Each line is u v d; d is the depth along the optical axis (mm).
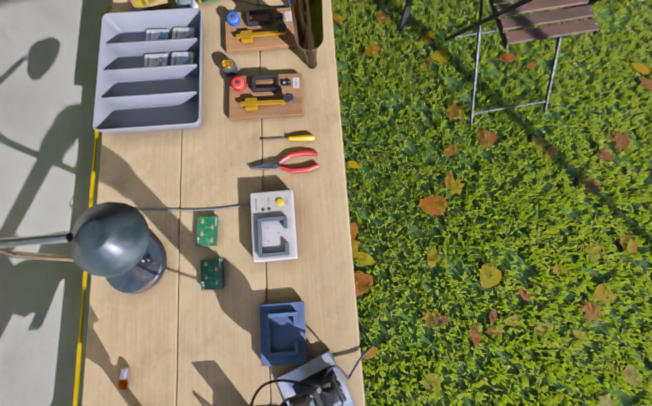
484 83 1778
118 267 435
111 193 854
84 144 1023
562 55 1820
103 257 423
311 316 797
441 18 1832
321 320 795
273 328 769
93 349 775
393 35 1834
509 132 1710
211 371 768
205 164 873
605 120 1741
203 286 795
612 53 1808
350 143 1698
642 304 1540
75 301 951
